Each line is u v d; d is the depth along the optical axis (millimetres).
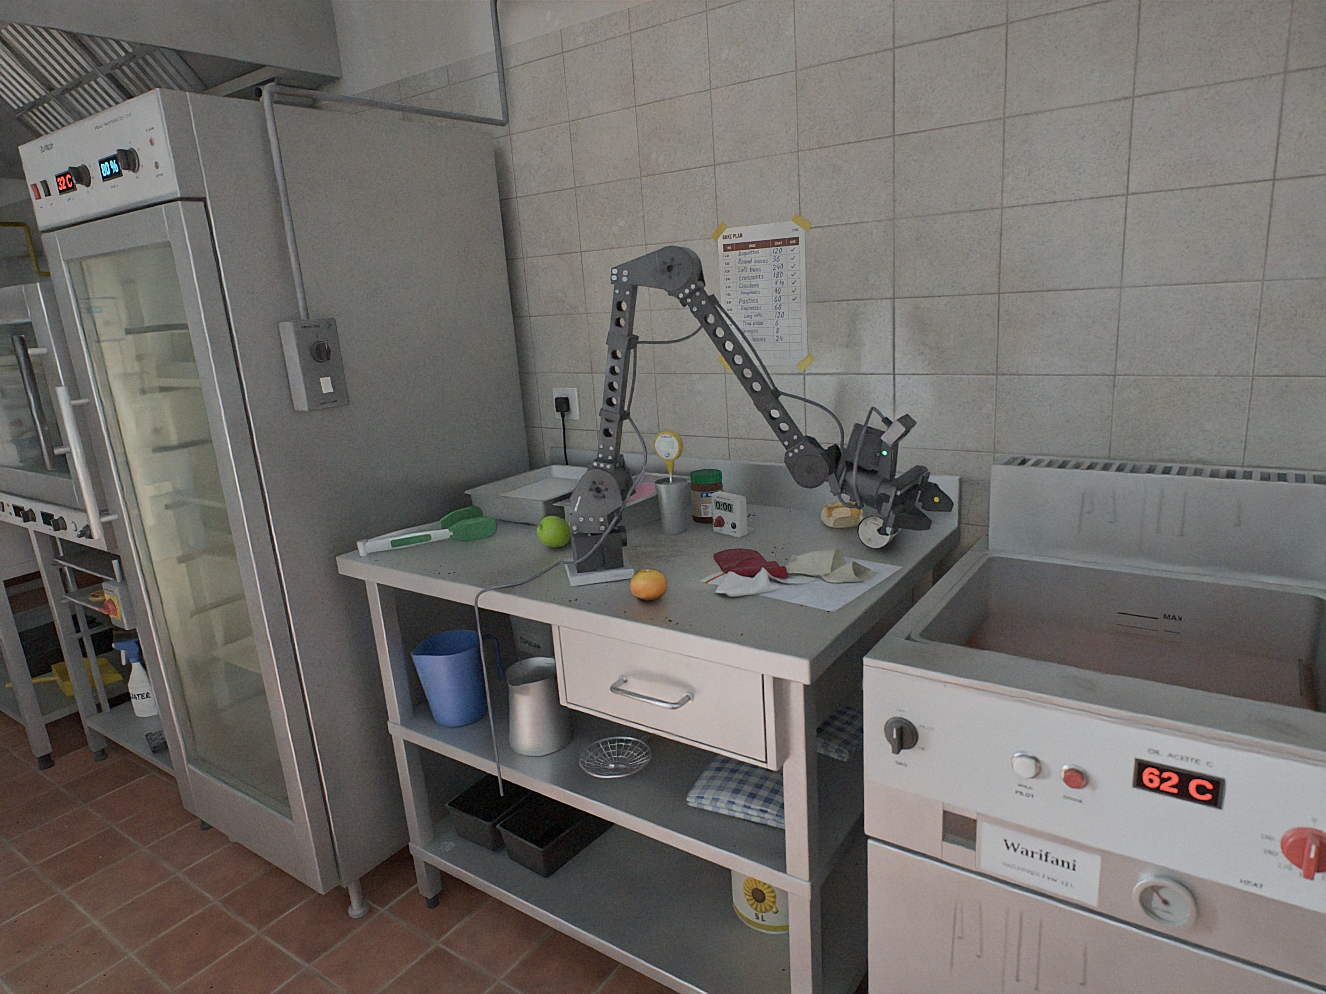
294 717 1765
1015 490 1461
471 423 2084
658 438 1709
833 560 1451
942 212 1553
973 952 1146
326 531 1782
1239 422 1368
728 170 1780
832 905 1669
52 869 2232
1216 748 904
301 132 1654
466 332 2044
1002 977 1130
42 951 1939
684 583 1456
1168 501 1328
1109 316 1438
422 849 1930
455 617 2101
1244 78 1255
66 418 1887
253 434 1634
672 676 1303
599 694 1411
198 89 2572
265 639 1713
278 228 1634
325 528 1779
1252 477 1279
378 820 1964
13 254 3791
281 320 1657
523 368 2274
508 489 2082
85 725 2734
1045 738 1012
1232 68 1261
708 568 1523
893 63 1537
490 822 1864
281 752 1802
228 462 1617
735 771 1531
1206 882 945
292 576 1727
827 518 1708
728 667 1234
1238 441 1375
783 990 1477
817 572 1415
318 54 2331
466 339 2046
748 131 1732
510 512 1911
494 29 1997
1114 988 1041
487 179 2053
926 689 1087
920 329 1630
